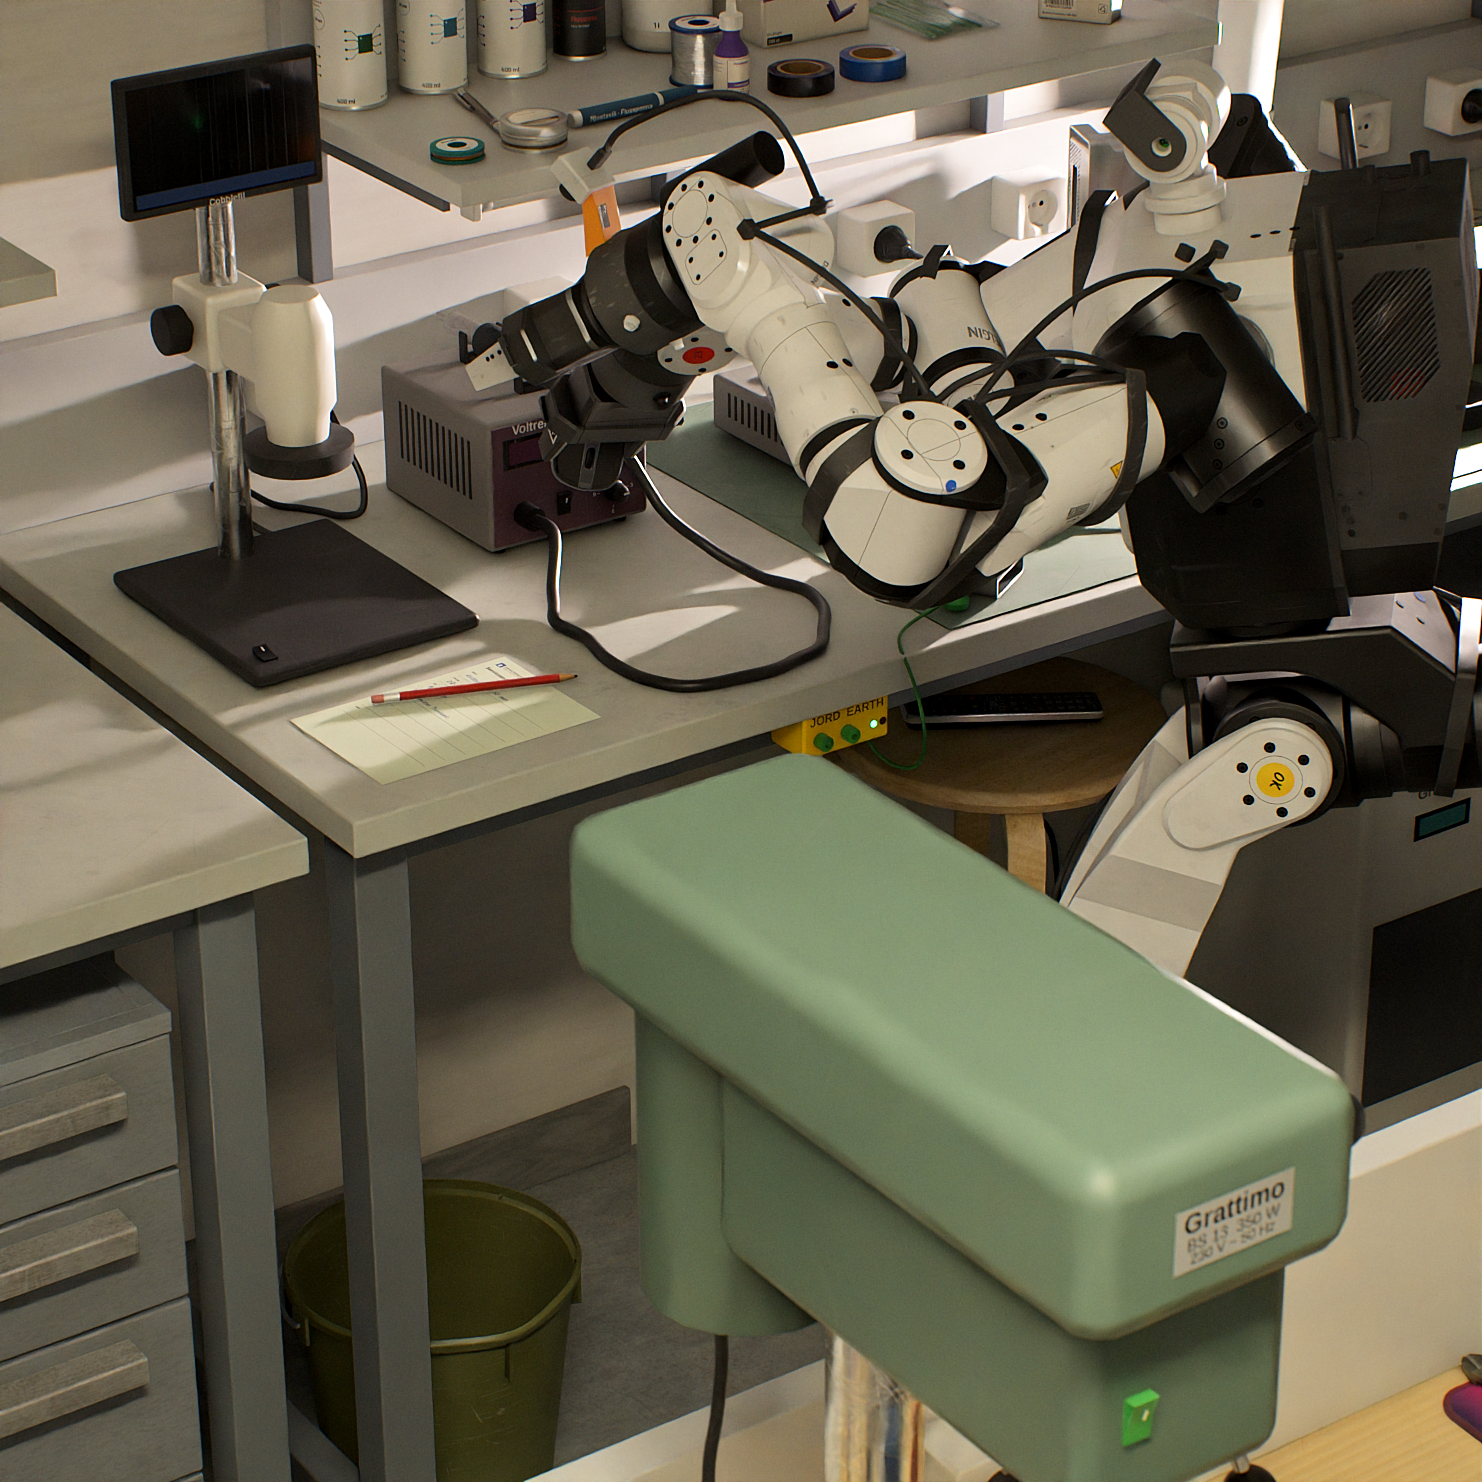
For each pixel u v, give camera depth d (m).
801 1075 1.638
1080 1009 1.598
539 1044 4.249
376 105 3.596
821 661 3.352
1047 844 4.588
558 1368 3.703
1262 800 3.145
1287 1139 1.533
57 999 3.169
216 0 3.588
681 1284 1.817
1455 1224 2.364
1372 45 4.404
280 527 3.626
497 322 3.644
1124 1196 1.492
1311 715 3.131
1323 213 2.884
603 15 3.725
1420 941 4.234
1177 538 3.043
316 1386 3.688
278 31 3.603
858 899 1.685
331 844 3.191
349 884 3.181
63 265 3.593
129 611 3.458
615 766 3.219
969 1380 1.616
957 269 3.326
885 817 1.754
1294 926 4.262
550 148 3.471
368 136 3.520
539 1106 4.280
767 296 2.767
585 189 2.894
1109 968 1.629
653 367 3.219
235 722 3.254
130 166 3.302
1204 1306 1.571
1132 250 3.017
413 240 3.799
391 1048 3.253
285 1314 3.647
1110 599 3.476
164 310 3.396
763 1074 1.664
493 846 4.117
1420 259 2.925
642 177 3.613
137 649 3.386
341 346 3.754
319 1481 3.561
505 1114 4.256
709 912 1.683
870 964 1.634
